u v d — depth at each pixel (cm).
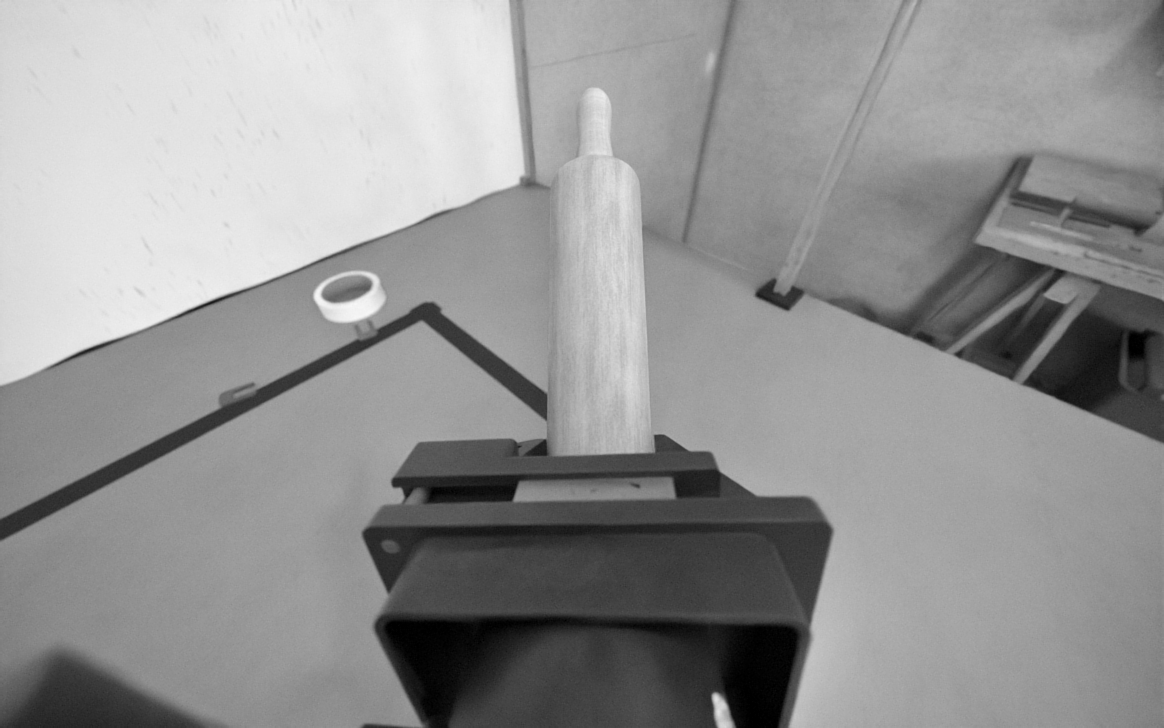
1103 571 39.2
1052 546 40.8
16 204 49.0
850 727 31.4
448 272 74.4
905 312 160.9
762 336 62.5
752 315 66.0
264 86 59.9
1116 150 106.9
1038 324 135.5
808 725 31.5
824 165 153.9
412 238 82.9
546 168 123.8
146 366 57.8
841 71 136.5
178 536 41.3
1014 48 109.6
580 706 6.4
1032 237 86.2
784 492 44.8
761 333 63.0
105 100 50.2
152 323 63.9
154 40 50.4
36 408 52.6
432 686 10.0
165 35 50.9
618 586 7.9
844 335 62.7
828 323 64.6
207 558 39.9
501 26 79.6
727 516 8.7
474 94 83.0
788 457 47.8
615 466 10.5
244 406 52.9
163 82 52.6
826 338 62.2
